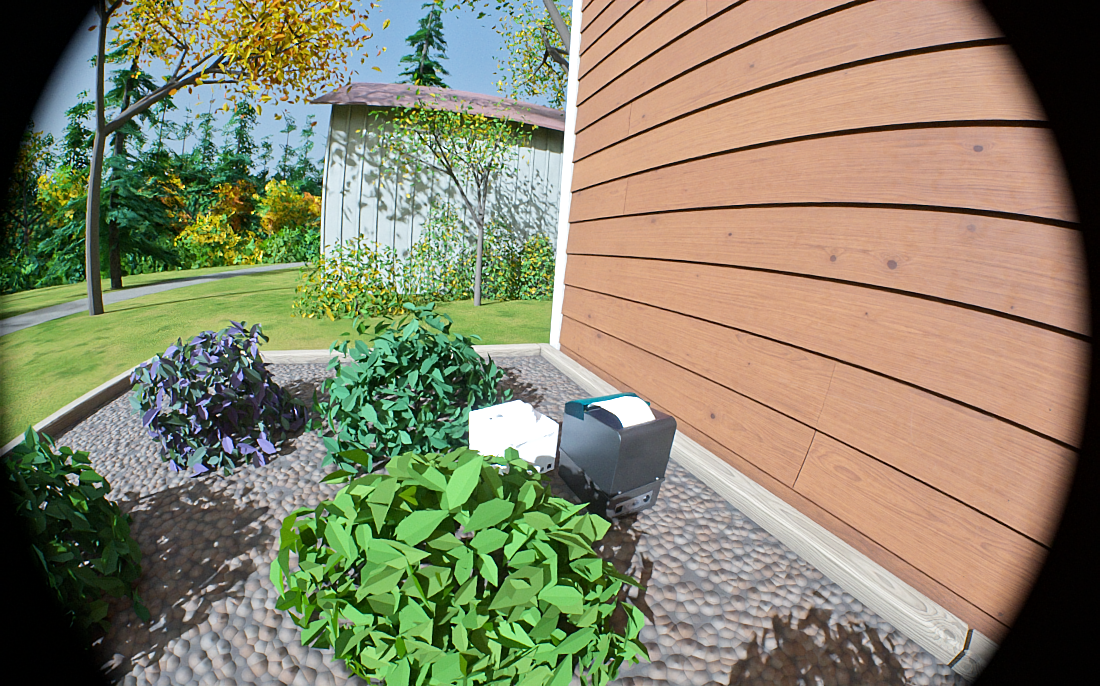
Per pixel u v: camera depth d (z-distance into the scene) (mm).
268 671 220
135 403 438
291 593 301
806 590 382
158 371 504
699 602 404
